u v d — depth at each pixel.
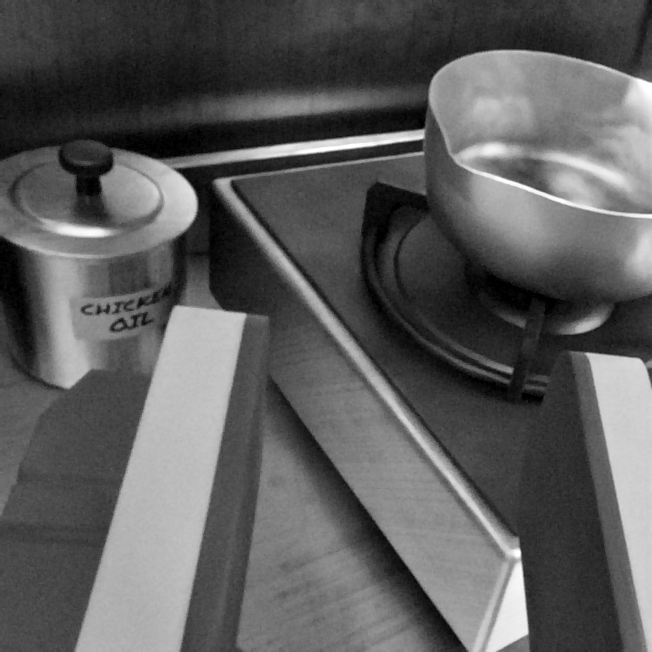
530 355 0.510
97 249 0.532
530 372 0.551
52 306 0.551
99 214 0.548
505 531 0.468
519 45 0.840
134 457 0.060
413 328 0.536
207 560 0.056
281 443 0.615
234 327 0.071
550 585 0.079
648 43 0.947
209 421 0.064
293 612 0.530
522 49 0.845
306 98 0.736
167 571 0.055
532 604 0.084
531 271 0.515
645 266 0.523
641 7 0.908
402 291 0.572
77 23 0.595
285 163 0.721
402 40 0.758
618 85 0.622
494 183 0.480
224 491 0.060
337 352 0.534
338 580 0.554
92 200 0.554
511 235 0.500
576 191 0.632
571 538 0.074
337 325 0.541
